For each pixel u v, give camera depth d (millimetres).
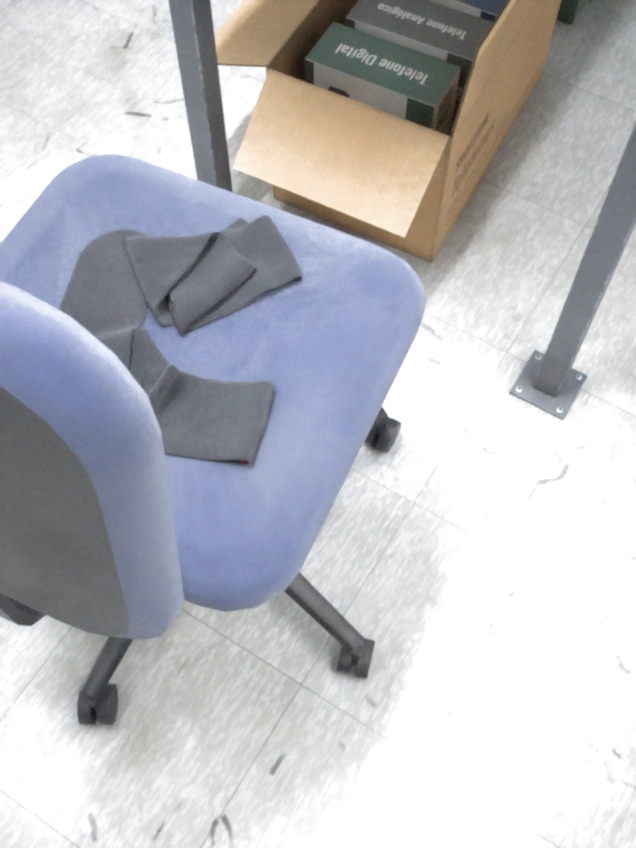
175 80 1722
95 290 921
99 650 1209
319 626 1227
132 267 935
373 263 941
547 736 1162
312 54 1389
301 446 838
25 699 1178
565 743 1158
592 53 1769
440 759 1147
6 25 1791
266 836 1104
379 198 1313
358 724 1167
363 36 1409
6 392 397
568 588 1255
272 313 913
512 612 1239
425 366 1425
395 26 1421
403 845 1100
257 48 1380
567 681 1195
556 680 1196
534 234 1553
